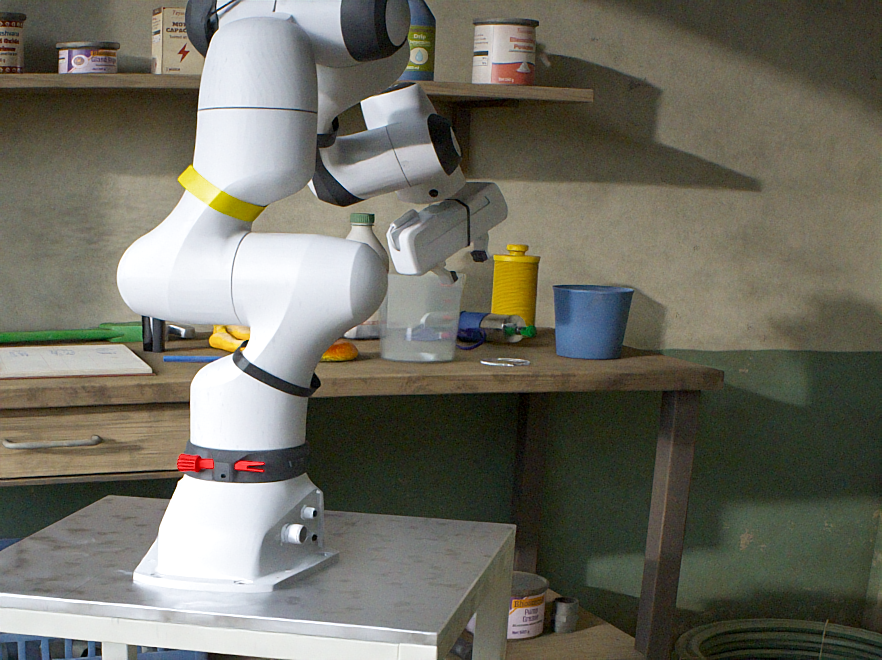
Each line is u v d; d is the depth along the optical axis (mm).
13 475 1967
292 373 1483
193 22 1445
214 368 1497
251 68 1362
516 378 2075
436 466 2710
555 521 2825
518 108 2470
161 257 1450
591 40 2451
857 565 3067
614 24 2449
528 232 2571
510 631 2409
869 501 3009
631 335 2708
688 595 2978
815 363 2839
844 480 2970
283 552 1525
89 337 2312
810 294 2774
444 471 2719
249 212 1446
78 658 2199
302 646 1396
